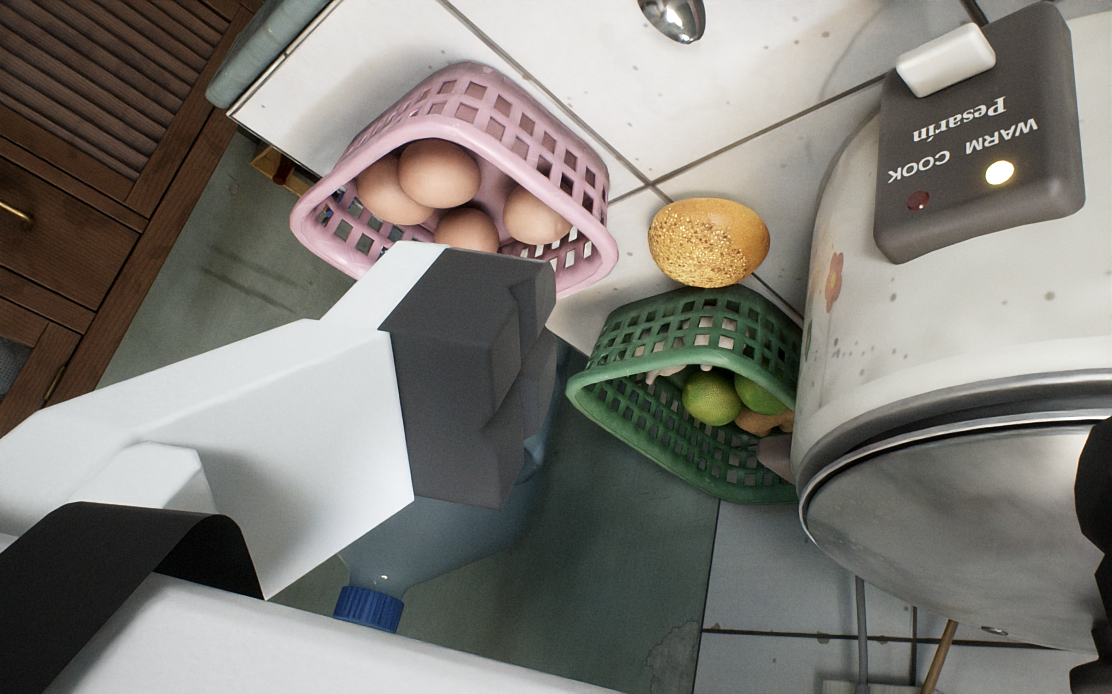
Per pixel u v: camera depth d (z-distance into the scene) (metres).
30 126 1.036
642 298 0.629
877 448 0.313
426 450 0.071
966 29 0.315
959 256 0.312
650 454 0.695
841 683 0.606
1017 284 0.290
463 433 0.069
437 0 0.425
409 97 0.472
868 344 0.332
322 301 1.804
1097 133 0.302
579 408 0.644
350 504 0.069
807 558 0.716
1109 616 0.063
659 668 0.783
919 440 0.302
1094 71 0.316
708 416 0.671
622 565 0.882
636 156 0.494
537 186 0.434
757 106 0.440
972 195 0.303
